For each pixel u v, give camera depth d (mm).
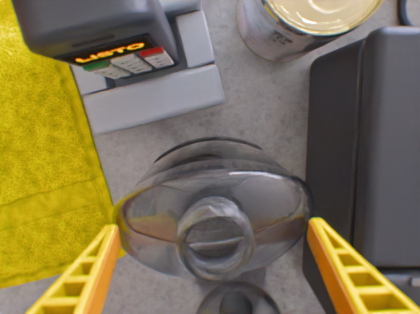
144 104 258
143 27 135
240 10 266
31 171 302
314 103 278
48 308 110
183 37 254
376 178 185
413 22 299
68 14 125
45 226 308
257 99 304
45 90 291
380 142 183
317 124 270
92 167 304
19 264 311
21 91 285
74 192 305
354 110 203
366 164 188
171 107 259
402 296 109
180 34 254
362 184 192
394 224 187
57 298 112
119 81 283
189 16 253
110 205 307
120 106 258
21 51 279
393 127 182
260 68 301
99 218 308
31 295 319
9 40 278
